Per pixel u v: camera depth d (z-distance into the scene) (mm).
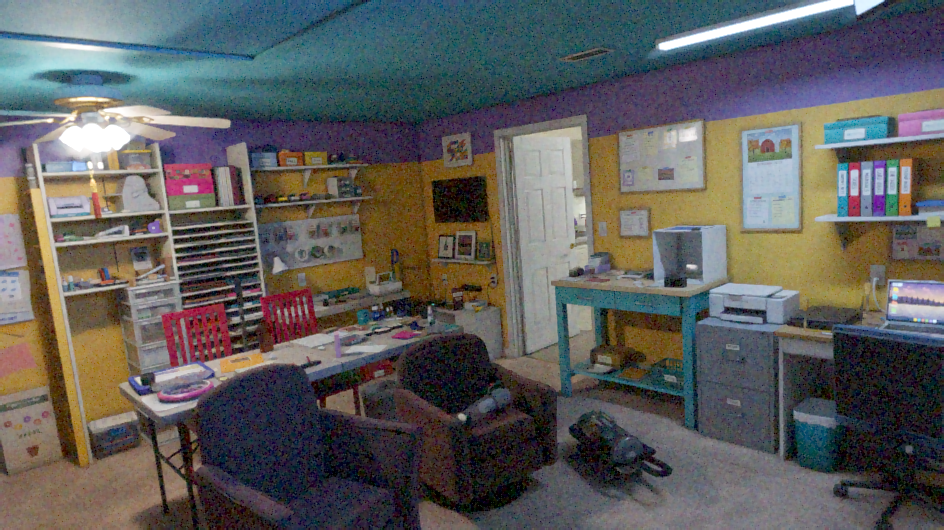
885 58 3147
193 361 3441
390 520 2409
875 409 2487
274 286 5093
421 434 2526
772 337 3218
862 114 3260
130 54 2633
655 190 4216
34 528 3150
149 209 4139
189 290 4276
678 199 4118
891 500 2776
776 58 3531
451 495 2816
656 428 3765
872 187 3085
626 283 3958
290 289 5196
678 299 3617
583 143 4604
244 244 4535
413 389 3150
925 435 2371
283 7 2167
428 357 3229
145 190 4076
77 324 4115
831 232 3458
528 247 5530
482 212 5460
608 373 4289
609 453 3081
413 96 4405
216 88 3530
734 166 3806
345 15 2259
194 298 4430
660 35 3088
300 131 5192
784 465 3176
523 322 5566
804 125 3476
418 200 6128
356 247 5610
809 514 2718
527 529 2779
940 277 3118
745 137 3718
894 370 2408
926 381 2324
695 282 3780
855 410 2570
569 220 5979
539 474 3293
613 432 3157
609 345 4579
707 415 3567
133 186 4064
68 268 4064
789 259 3649
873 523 2613
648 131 4193
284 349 3567
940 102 3009
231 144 4786
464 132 5573
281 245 5092
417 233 6139
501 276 5505
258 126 4932
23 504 3430
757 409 3338
